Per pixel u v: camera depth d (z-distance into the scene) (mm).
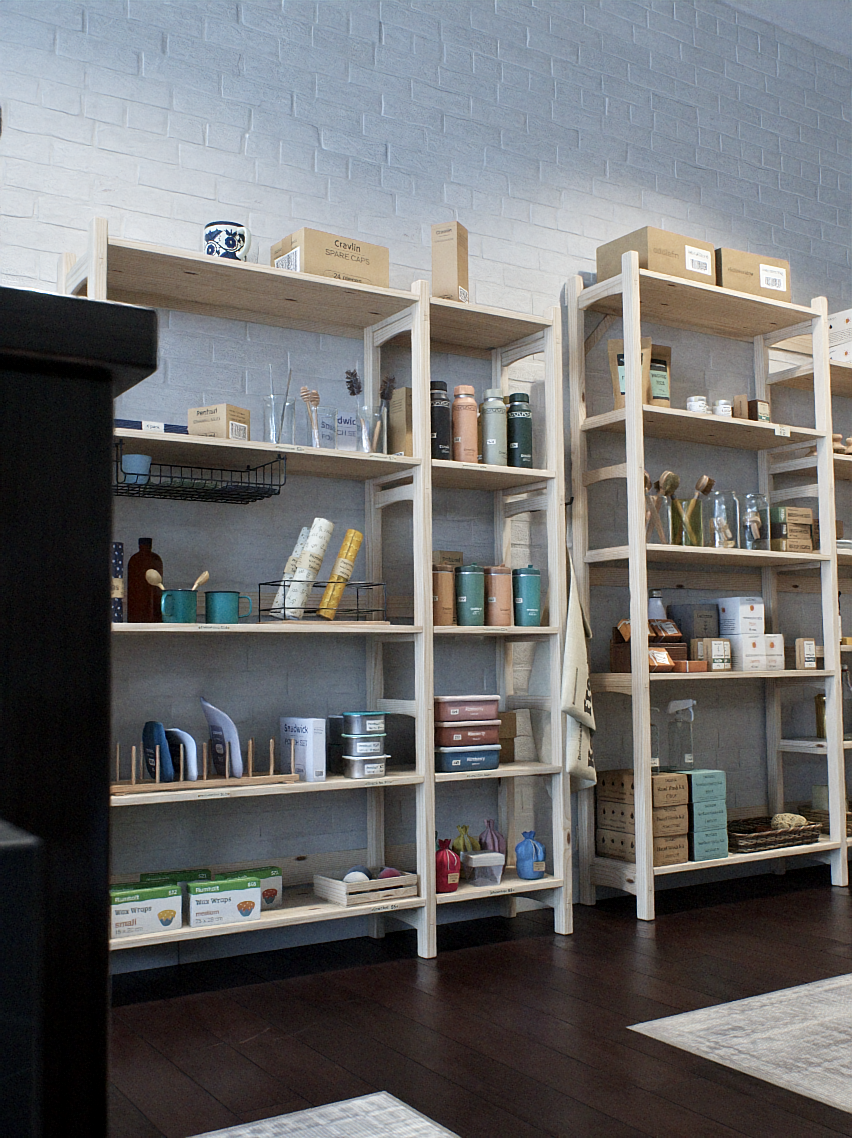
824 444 3829
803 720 4129
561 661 3164
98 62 2900
